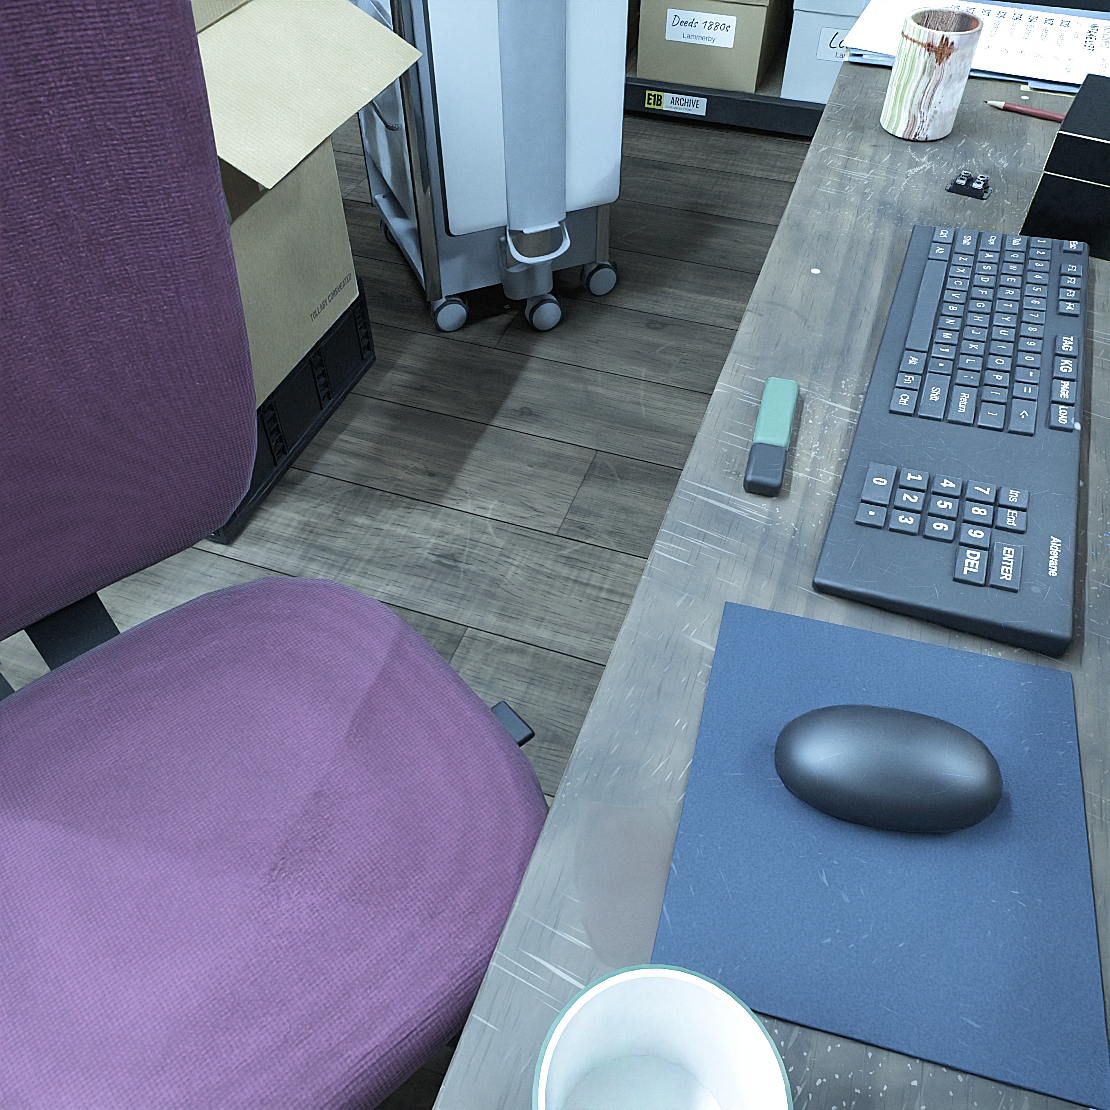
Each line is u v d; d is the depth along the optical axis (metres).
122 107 0.606
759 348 0.724
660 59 2.580
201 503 0.858
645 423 1.804
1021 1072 0.388
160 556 0.884
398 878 0.696
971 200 0.876
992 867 0.446
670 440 1.771
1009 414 0.642
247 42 1.218
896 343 0.708
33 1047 0.621
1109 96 0.803
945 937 0.424
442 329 1.988
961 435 0.632
